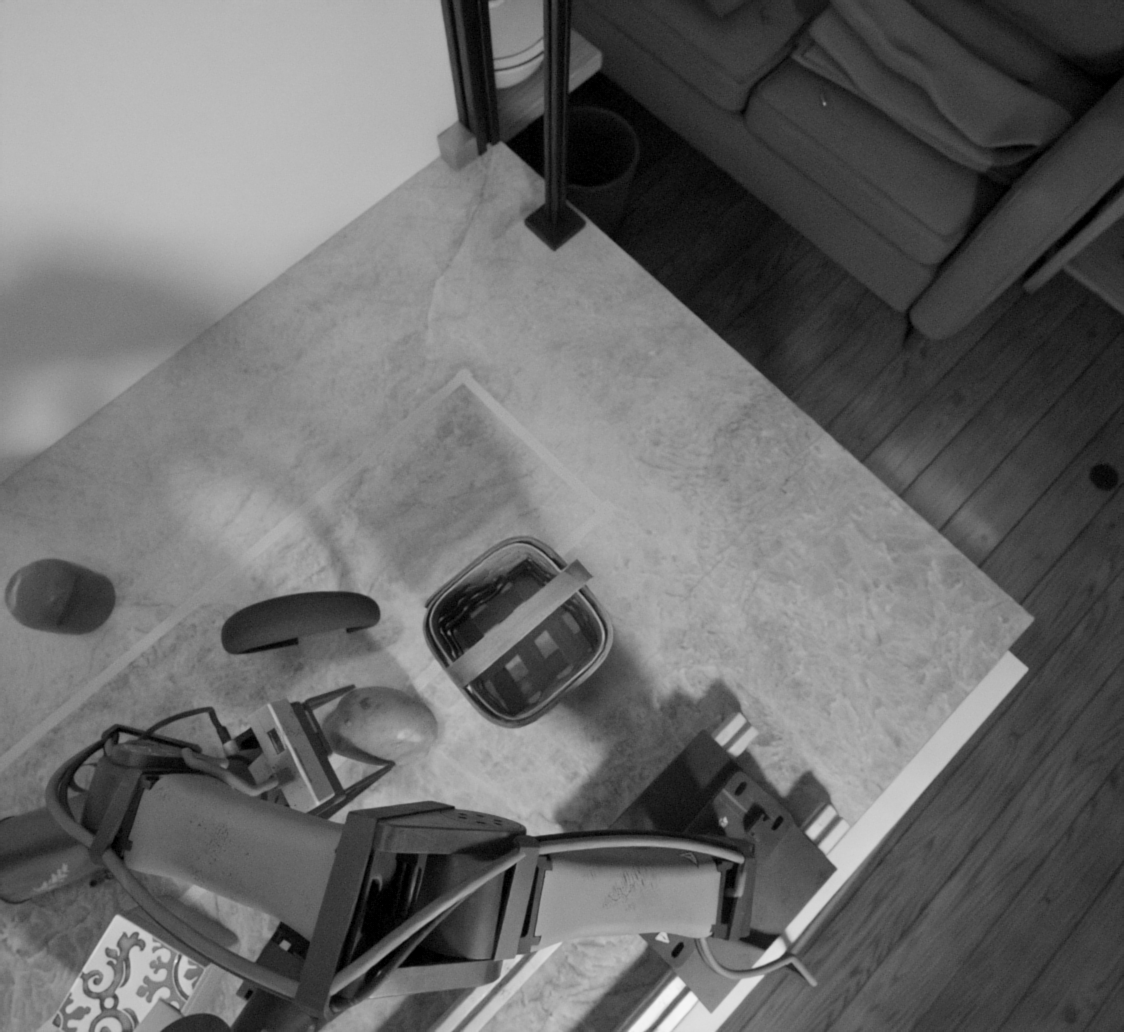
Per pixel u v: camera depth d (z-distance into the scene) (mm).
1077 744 1628
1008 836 1575
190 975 649
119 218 718
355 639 811
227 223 816
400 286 933
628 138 1777
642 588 828
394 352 908
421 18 801
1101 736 1633
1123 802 1595
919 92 1538
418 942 383
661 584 830
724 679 801
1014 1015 1483
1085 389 1866
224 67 682
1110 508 1779
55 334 763
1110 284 1789
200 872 433
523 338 914
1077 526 1766
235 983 718
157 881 743
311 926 387
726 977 690
